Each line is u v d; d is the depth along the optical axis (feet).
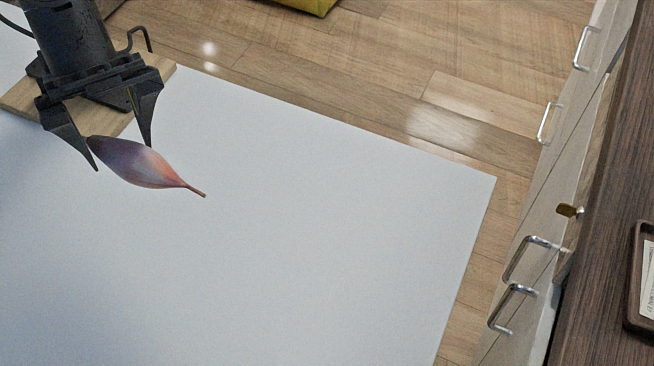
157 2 7.374
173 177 1.910
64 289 2.519
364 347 2.413
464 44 7.101
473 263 5.341
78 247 2.641
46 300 2.487
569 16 7.484
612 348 1.812
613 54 3.447
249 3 7.423
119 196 2.809
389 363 2.378
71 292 2.512
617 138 2.321
